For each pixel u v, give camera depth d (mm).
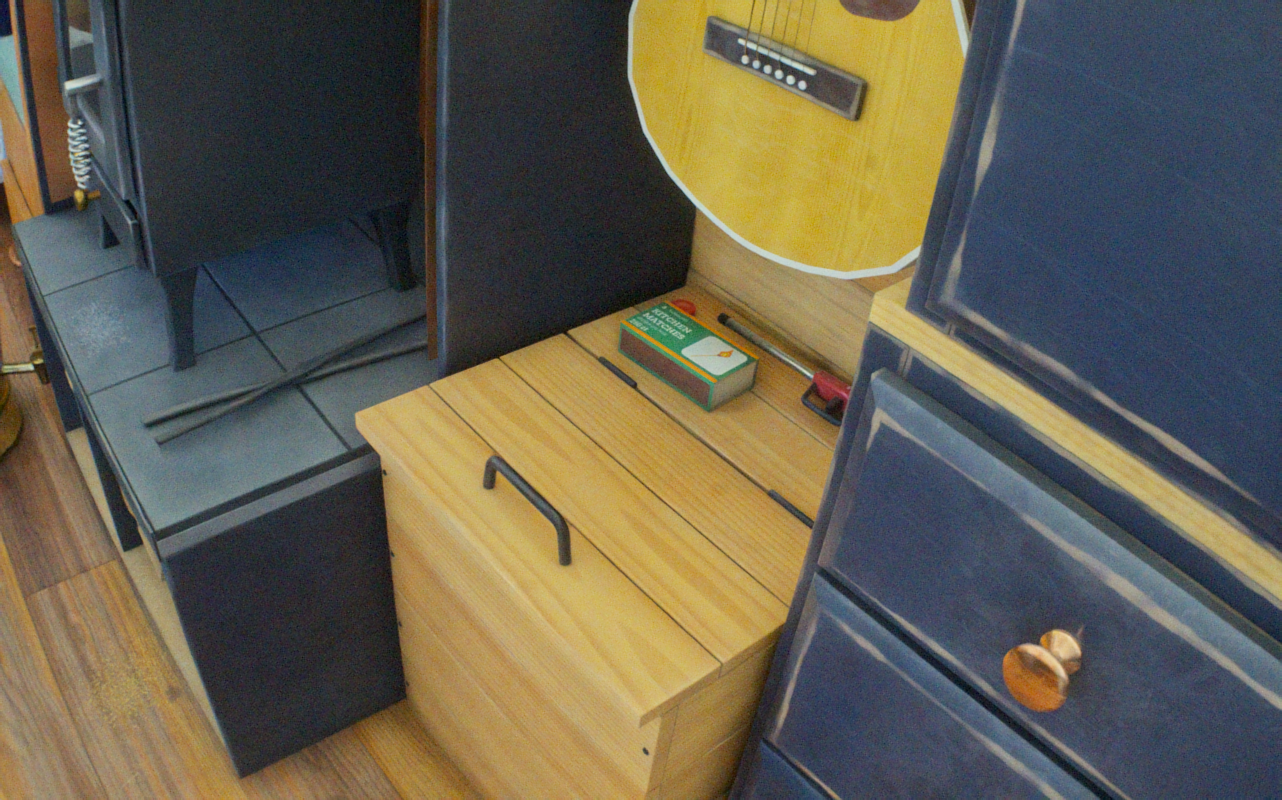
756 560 780
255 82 876
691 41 769
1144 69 363
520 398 914
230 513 847
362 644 1056
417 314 1064
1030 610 500
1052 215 422
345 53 924
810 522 813
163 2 772
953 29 594
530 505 806
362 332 1058
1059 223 421
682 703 689
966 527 519
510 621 817
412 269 1166
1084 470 473
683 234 1064
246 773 1032
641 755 721
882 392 543
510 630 824
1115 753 477
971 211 456
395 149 1022
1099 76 380
